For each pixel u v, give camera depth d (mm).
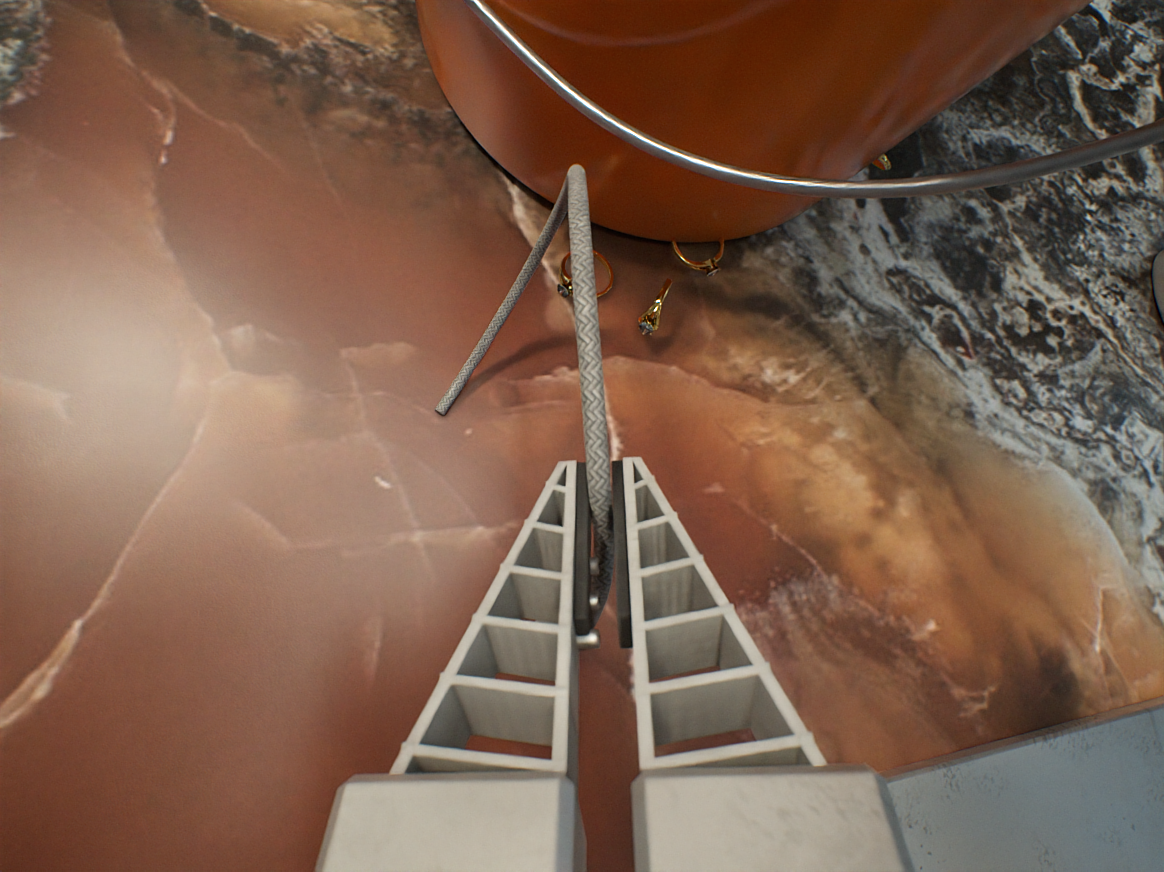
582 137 196
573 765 81
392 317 225
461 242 236
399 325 225
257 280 218
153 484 198
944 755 230
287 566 201
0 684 180
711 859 63
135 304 208
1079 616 256
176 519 198
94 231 210
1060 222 299
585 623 92
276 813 187
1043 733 235
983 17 137
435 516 213
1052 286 290
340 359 218
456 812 68
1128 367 289
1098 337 289
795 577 235
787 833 64
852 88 157
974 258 284
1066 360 282
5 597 184
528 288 237
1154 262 304
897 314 269
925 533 250
